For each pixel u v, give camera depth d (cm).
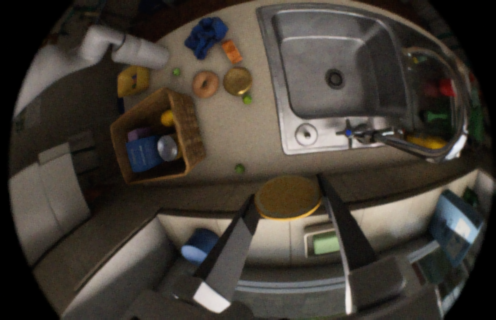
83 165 64.5
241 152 45.3
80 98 73.5
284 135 40.8
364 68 40.6
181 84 41.5
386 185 26.9
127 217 33.1
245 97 37.1
